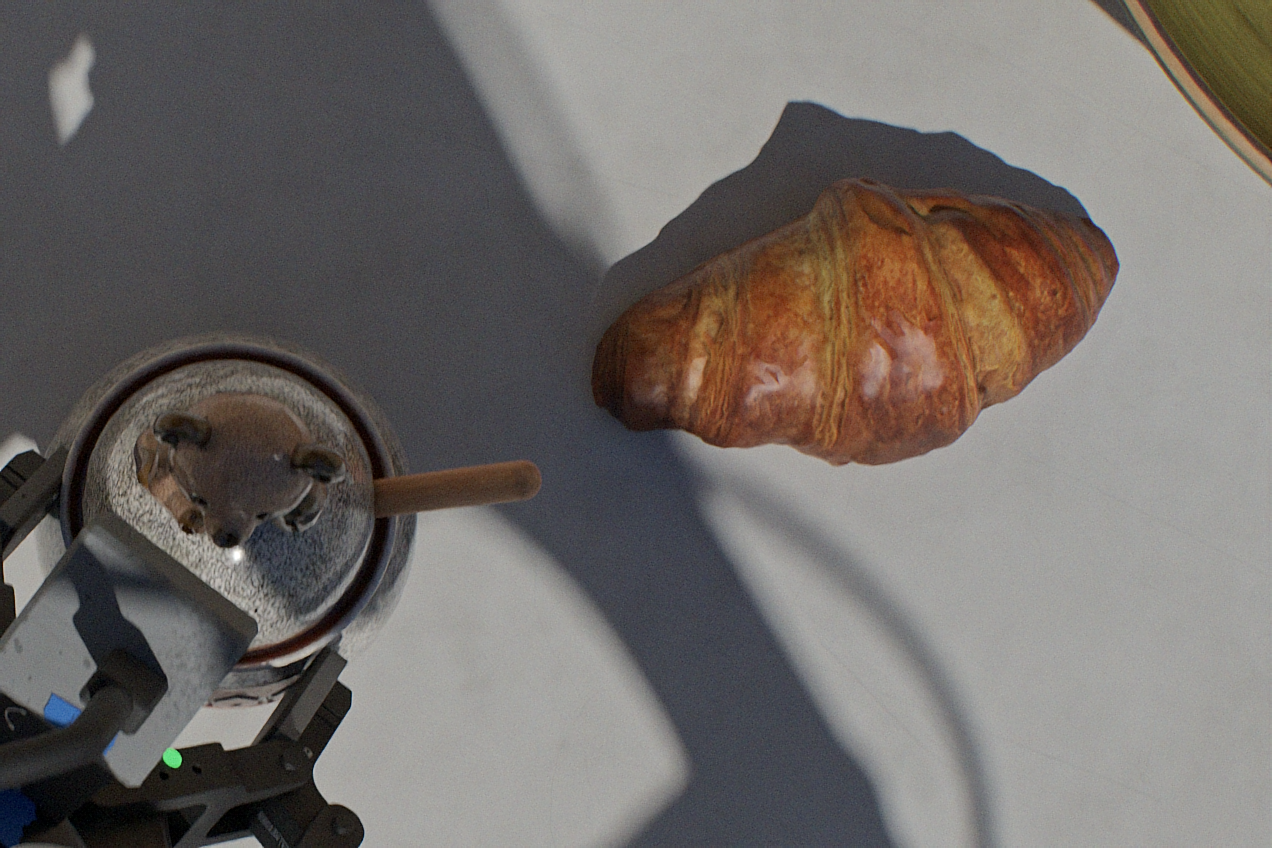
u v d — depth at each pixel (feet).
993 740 2.016
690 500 2.025
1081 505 2.024
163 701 1.278
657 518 2.024
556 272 2.032
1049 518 2.023
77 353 2.031
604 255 2.033
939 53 2.039
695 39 2.040
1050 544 2.022
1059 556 2.022
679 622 2.021
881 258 1.869
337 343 2.030
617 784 2.015
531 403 2.028
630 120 2.037
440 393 2.029
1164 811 2.013
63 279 2.033
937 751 2.016
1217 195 2.034
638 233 2.034
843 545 2.023
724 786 2.015
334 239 2.034
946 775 2.015
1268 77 1.932
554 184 2.035
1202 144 2.036
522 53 2.040
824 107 2.038
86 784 1.335
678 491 2.025
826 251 1.901
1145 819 2.013
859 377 1.886
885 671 2.019
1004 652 2.019
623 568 2.022
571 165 2.036
